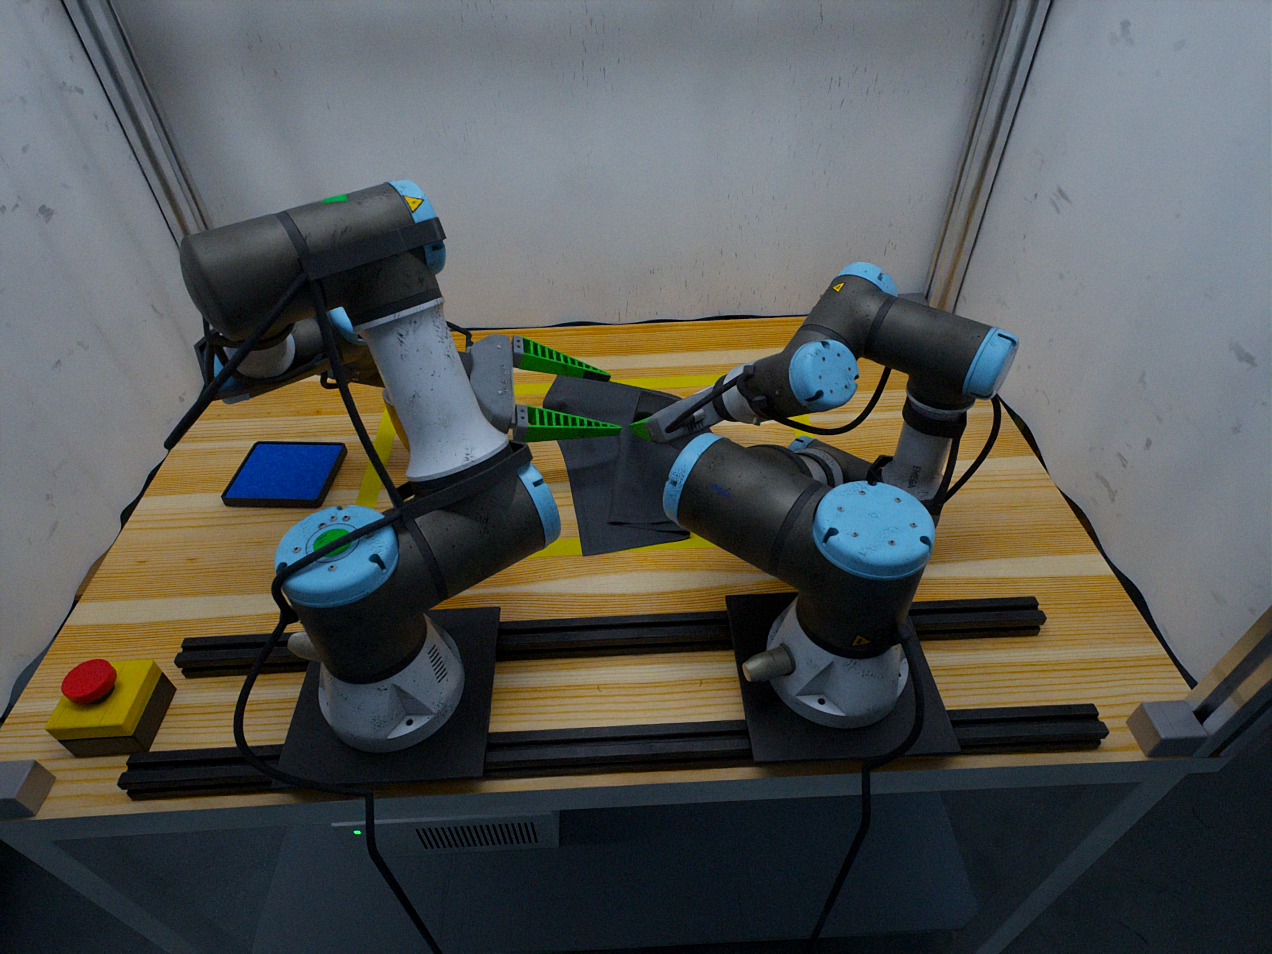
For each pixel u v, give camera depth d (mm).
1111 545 850
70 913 1427
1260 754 1595
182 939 935
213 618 824
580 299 1219
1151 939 1355
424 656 654
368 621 579
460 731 681
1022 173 1005
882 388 751
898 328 679
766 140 1056
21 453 785
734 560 866
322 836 1288
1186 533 751
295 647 692
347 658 601
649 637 757
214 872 1471
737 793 701
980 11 954
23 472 789
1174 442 749
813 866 1234
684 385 1111
